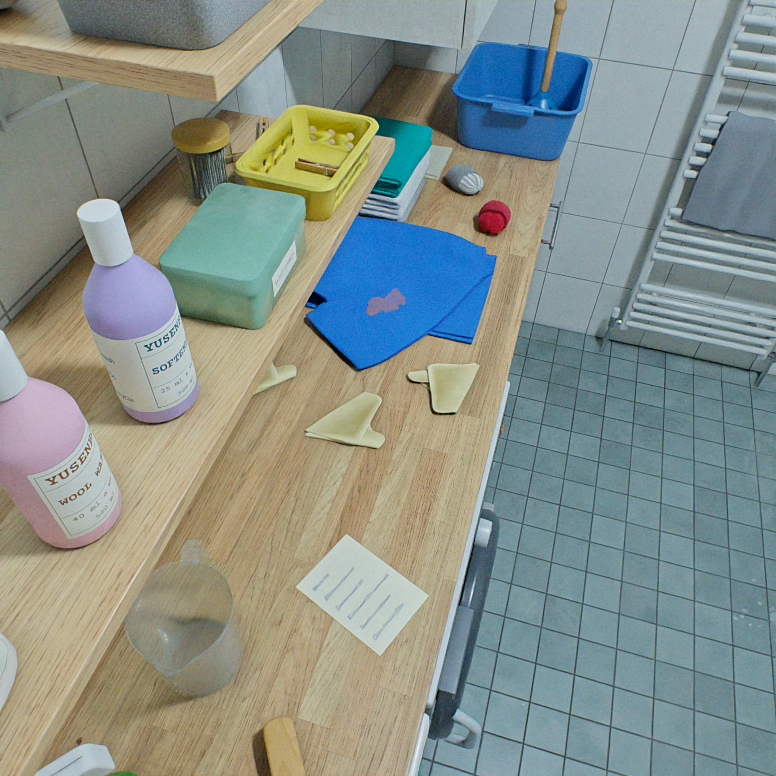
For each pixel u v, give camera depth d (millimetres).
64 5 525
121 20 521
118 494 593
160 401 644
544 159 1677
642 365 2475
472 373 1184
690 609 1853
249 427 1100
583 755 1603
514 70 1845
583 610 1845
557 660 1752
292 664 850
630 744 1621
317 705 818
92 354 732
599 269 2354
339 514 997
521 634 1796
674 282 2304
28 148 732
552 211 2246
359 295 1295
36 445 480
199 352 738
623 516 2046
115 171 886
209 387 705
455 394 1148
